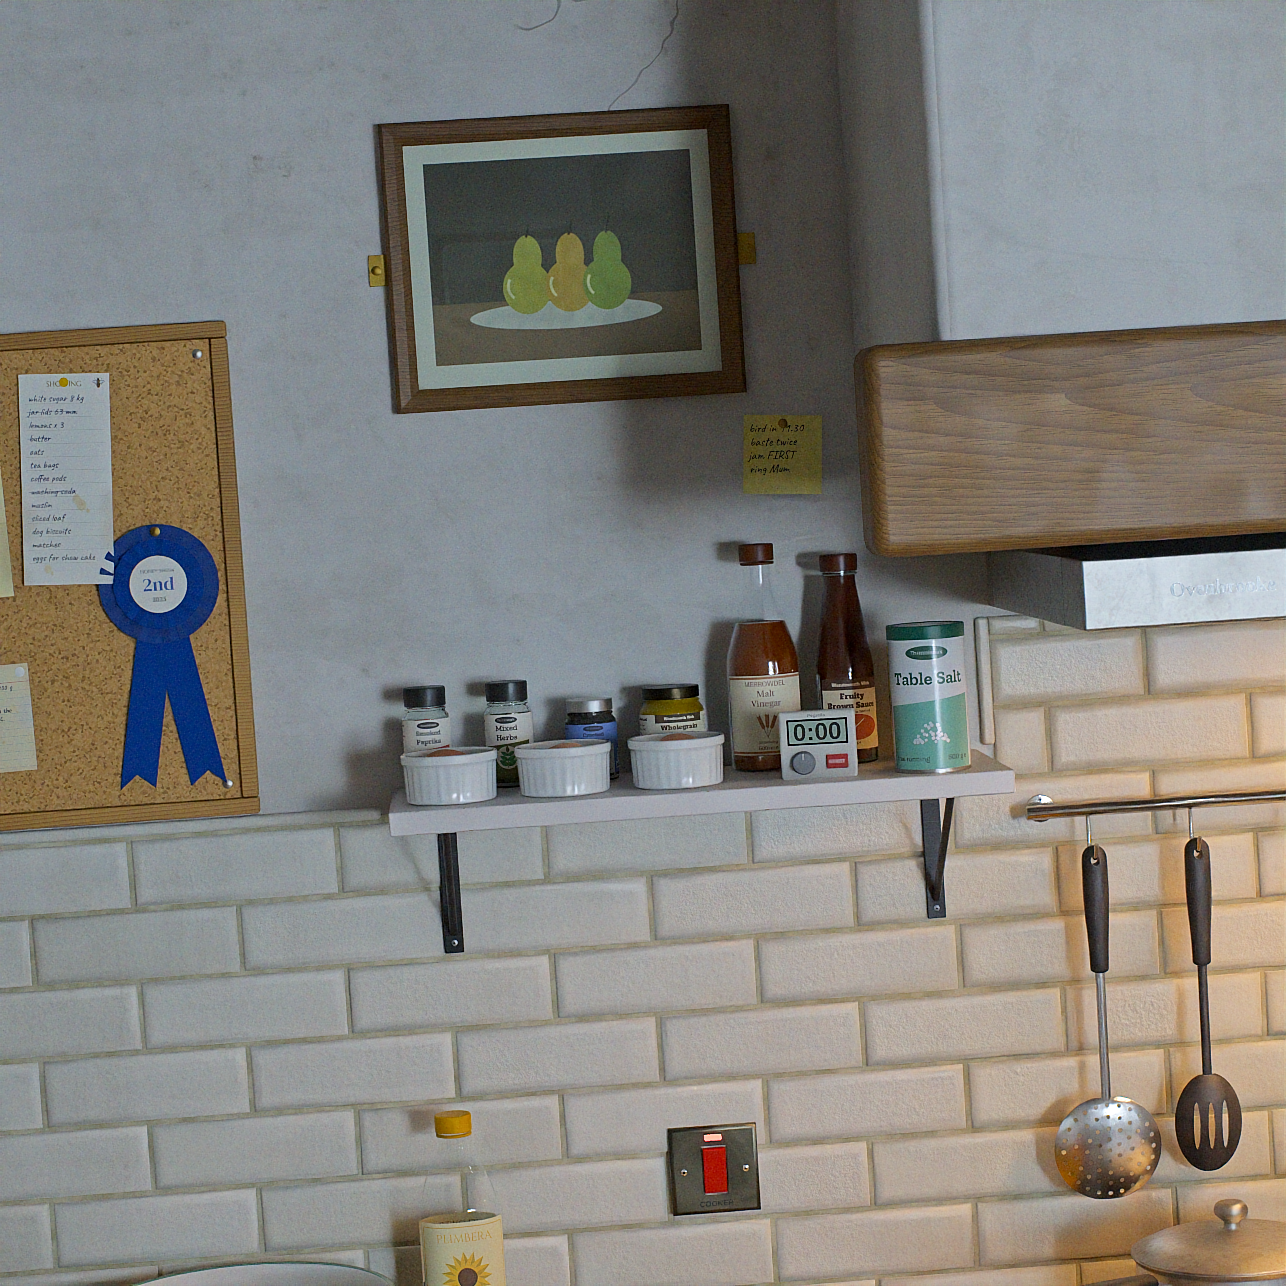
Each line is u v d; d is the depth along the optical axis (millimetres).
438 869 3146
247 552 3128
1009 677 3169
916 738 2978
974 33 2594
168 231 3107
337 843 3143
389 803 3150
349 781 3146
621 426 3143
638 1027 3166
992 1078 3190
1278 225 2617
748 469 3148
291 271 3115
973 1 2593
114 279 3106
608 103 3125
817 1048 3178
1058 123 2602
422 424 3131
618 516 3148
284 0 3102
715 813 2951
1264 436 2603
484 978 3155
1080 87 2602
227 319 3114
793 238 3142
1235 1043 3207
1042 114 2601
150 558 3096
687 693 3086
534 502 3142
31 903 3124
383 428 3129
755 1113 3178
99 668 3111
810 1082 3180
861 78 2961
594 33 3120
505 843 3149
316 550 3132
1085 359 2591
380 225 3118
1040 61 2599
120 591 3099
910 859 3175
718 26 3127
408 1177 3163
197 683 3114
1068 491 2596
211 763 3120
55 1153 3139
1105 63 2602
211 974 3143
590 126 3109
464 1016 3155
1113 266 2611
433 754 2998
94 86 3095
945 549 2597
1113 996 3192
